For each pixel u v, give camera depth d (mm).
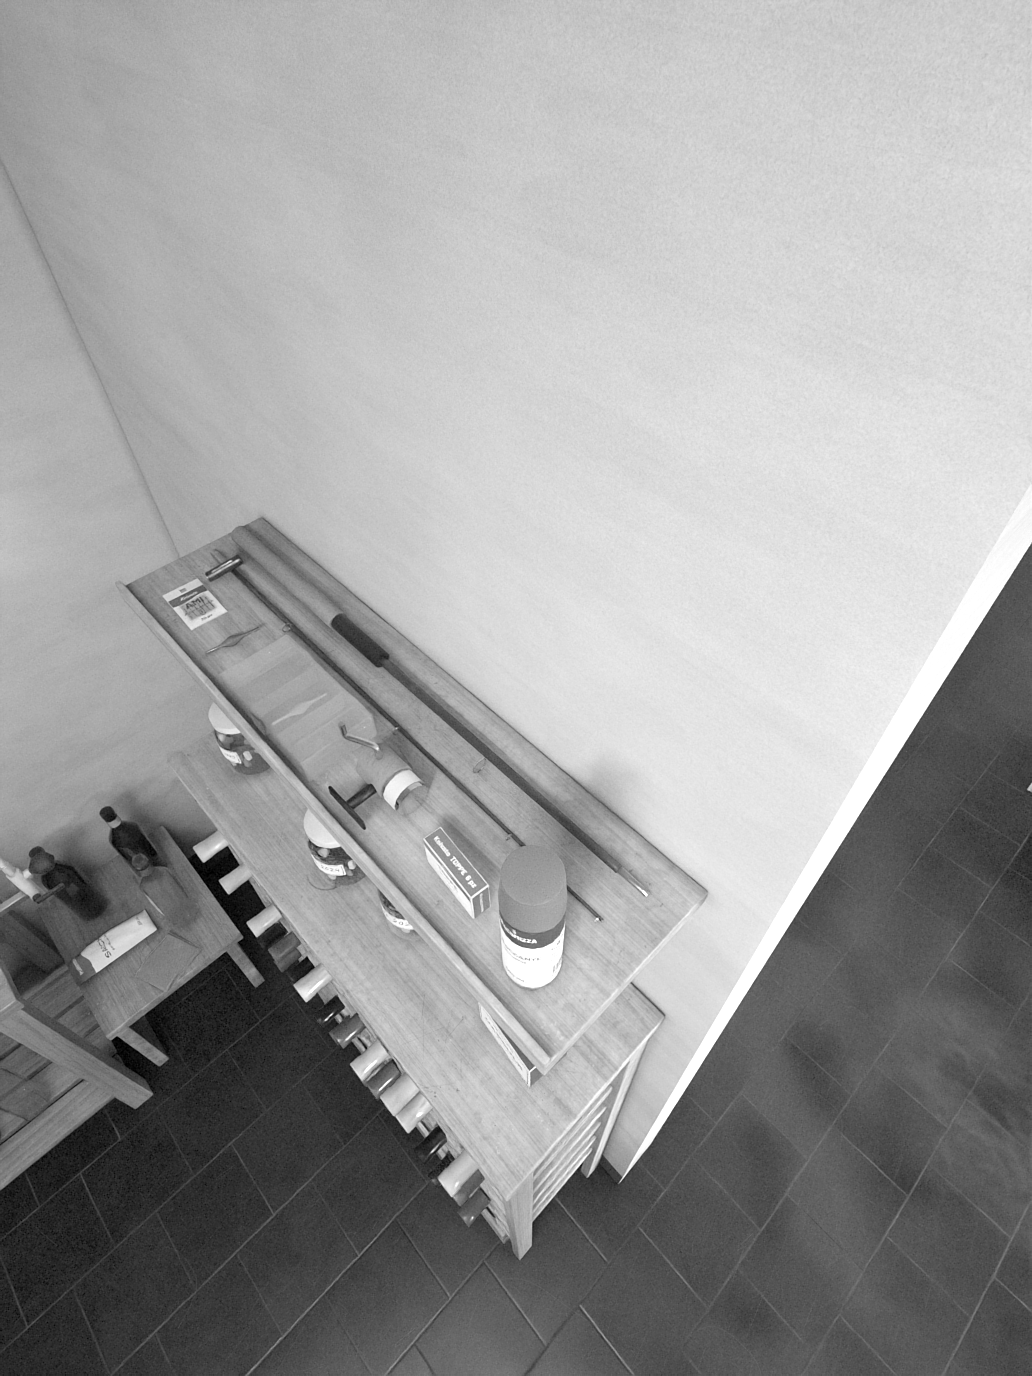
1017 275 285
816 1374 1584
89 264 1074
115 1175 1839
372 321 621
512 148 425
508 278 481
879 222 309
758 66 311
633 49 346
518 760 814
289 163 589
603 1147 1619
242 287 761
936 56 268
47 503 1433
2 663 1541
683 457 453
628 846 745
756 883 645
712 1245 1728
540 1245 1734
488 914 702
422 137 471
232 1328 1649
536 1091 913
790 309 356
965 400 321
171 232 816
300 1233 1757
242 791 1200
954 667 2854
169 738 1963
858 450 369
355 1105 1928
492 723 848
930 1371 1584
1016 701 2742
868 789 601
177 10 591
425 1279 1698
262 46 538
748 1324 1638
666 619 546
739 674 519
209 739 1269
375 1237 1750
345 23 468
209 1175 1835
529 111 404
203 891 1957
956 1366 1588
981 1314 1641
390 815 773
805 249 337
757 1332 1629
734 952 741
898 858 2347
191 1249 1741
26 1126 1780
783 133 318
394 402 663
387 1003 983
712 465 440
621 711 658
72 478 1440
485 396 563
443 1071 929
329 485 864
